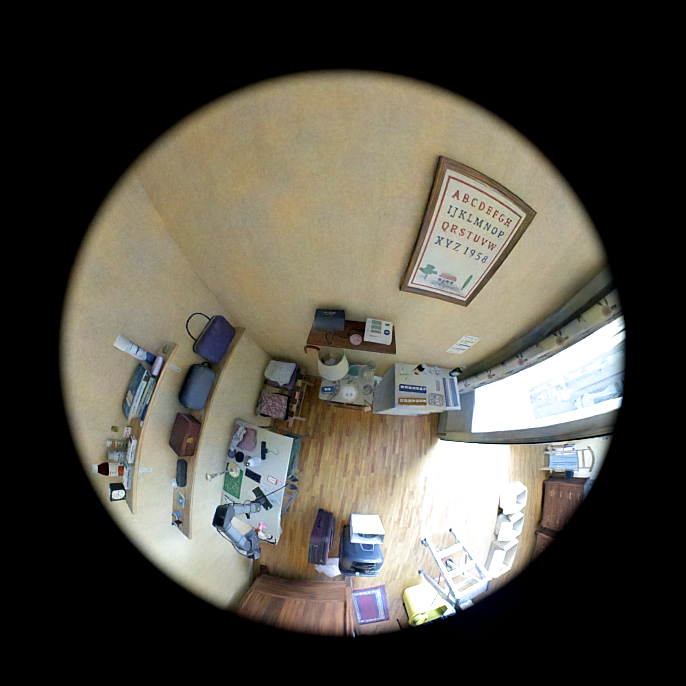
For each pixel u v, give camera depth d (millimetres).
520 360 424
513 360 471
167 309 342
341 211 273
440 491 970
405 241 319
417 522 799
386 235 317
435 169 121
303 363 1386
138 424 160
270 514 518
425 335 697
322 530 635
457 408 800
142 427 162
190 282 431
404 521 834
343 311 601
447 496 913
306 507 981
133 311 183
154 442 240
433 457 1213
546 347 263
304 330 847
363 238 339
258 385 1210
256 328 902
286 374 1137
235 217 264
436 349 793
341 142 108
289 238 355
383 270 428
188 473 311
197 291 489
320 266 450
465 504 785
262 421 1275
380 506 976
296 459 1218
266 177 174
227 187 169
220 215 243
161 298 300
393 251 358
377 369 1231
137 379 192
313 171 175
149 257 183
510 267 235
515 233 137
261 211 264
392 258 380
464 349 724
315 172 177
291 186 208
